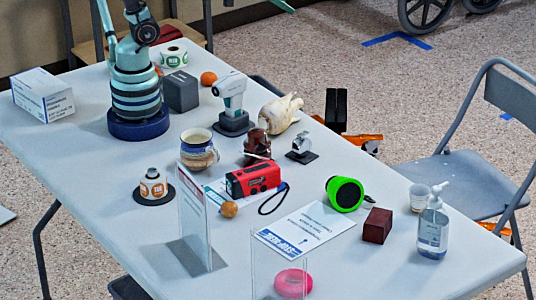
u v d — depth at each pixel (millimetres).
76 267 3446
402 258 2255
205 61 3147
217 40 5032
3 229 3648
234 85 2687
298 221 2383
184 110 2851
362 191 2411
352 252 2278
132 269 2254
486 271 2210
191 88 2837
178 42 3273
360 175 2558
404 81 4609
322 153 2654
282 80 4639
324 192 2493
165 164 2620
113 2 4667
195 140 2613
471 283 2177
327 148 2676
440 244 2215
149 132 2718
